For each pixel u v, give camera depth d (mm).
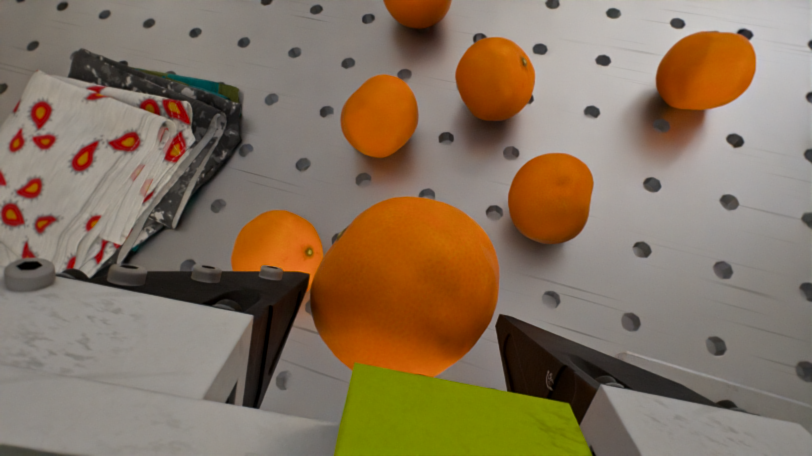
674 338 278
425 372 119
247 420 54
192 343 65
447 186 328
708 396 248
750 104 330
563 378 96
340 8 400
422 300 110
